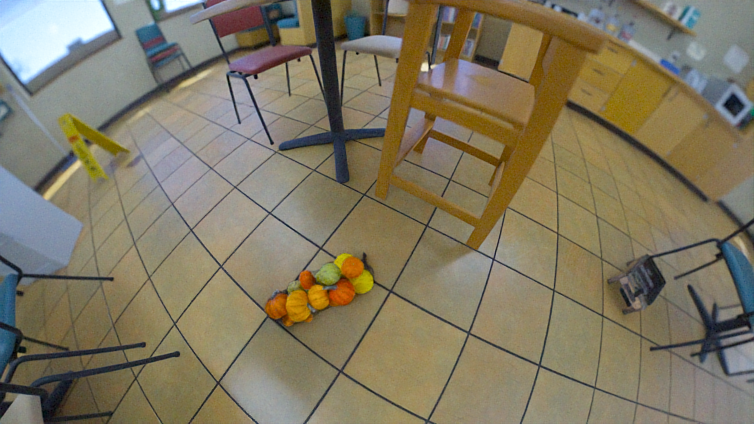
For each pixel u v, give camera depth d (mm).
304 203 867
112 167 1069
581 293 631
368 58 2086
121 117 1724
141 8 1217
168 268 655
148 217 796
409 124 1231
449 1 257
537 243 770
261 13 879
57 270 523
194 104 1571
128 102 1732
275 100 1454
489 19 1831
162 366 440
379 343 570
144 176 981
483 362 527
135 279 603
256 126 1232
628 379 397
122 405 312
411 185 713
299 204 863
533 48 1497
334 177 956
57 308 412
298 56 900
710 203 1045
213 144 1136
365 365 531
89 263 598
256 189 909
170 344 491
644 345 455
